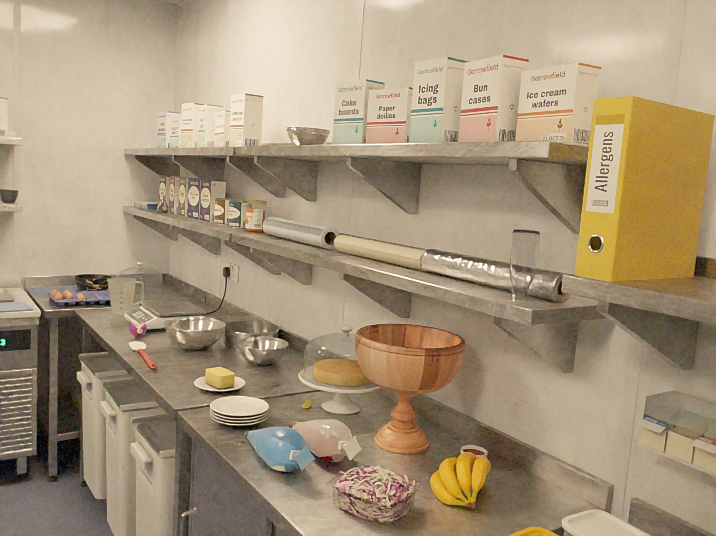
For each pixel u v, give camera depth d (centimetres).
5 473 340.8
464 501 148.8
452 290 153.9
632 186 114.9
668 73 140.3
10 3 352.1
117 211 397.9
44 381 388.9
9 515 300.9
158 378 226.2
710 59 133.1
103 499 302.4
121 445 255.7
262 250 238.2
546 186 147.0
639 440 135.3
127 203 400.5
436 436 190.6
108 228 396.5
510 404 179.4
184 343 259.2
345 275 199.0
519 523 143.6
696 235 130.3
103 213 393.7
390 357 166.8
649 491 145.6
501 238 181.3
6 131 340.3
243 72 321.1
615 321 120.7
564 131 140.1
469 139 164.6
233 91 331.5
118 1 381.4
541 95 145.8
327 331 258.9
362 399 218.8
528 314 134.8
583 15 158.1
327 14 255.4
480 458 154.6
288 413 201.1
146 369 235.5
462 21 192.8
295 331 280.8
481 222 187.6
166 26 398.2
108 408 262.6
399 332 193.2
